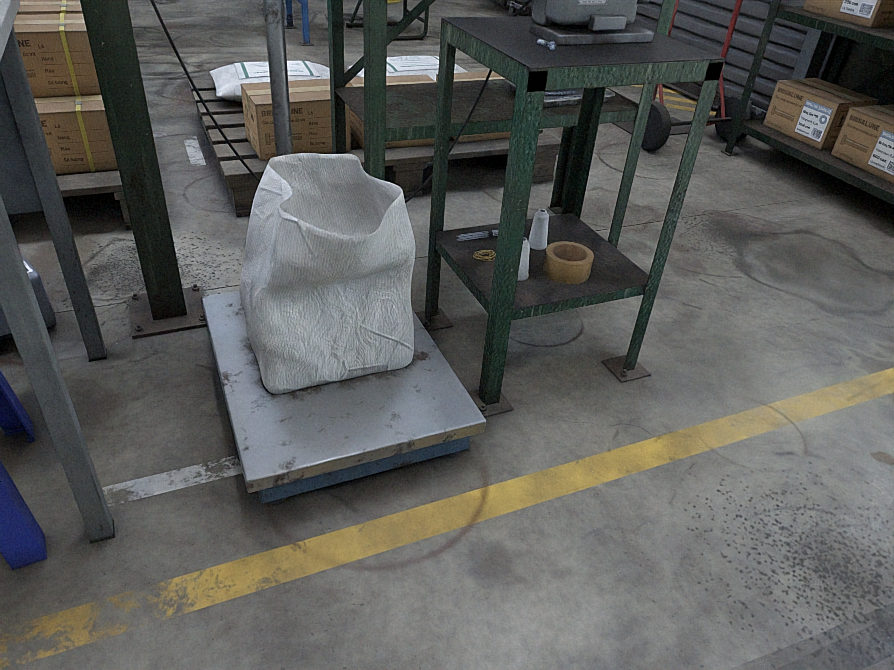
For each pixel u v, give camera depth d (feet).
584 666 3.359
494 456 4.481
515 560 3.835
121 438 4.389
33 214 6.752
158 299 5.308
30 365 3.020
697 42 11.449
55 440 3.286
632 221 7.549
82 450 3.381
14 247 2.745
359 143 7.579
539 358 5.385
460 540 3.920
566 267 4.681
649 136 9.262
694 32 11.478
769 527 4.151
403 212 3.903
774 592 3.778
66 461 3.378
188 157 8.169
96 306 5.558
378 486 4.207
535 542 3.944
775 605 3.711
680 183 4.384
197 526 3.877
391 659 3.322
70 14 6.724
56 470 4.139
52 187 4.224
